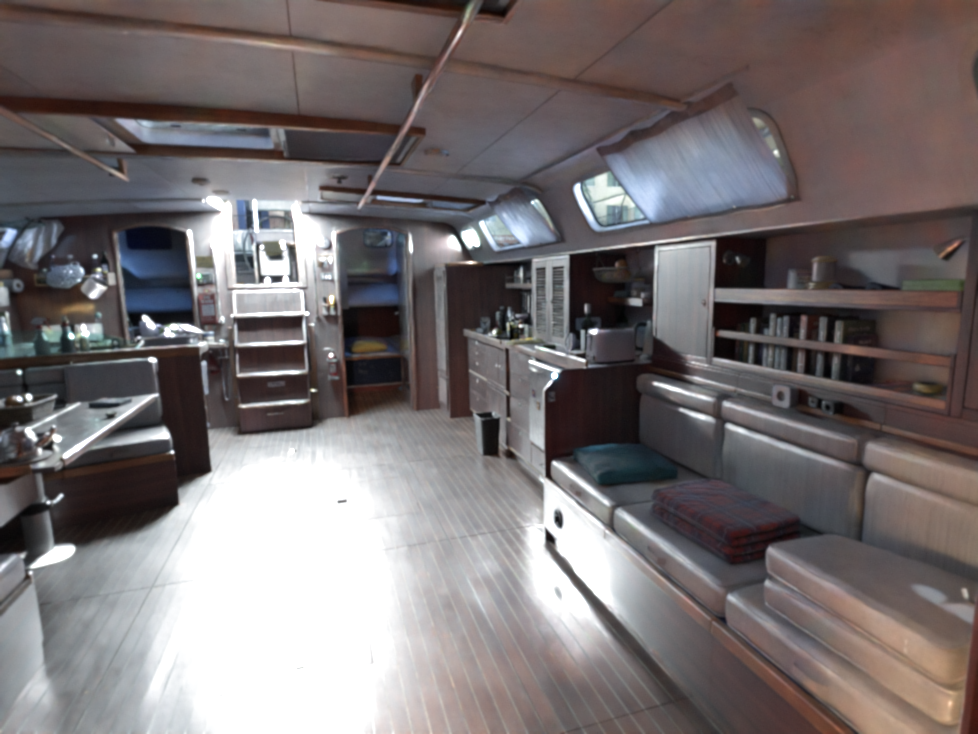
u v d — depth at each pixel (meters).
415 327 5.719
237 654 2.040
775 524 1.776
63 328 3.570
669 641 1.855
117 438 3.344
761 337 2.209
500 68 1.688
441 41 1.523
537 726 1.685
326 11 1.364
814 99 1.609
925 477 1.520
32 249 4.618
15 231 4.515
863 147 1.567
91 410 2.874
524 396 3.801
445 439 4.760
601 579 2.303
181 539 2.973
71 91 1.897
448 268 5.262
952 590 1.253
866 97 1.482
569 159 2.797
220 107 2.104
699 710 1.735
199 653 2.048
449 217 5.232
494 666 1.950
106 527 3.140
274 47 1.524
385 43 1.542
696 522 1.852
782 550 1.472
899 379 1.960
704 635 1.675
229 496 3.566
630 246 2.992
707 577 1.690
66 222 4.688
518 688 1.843
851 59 1.452
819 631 1.349
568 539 2.602
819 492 1.868
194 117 2.094
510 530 3.007
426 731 1.674
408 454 4.365
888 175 1.552
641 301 3.245
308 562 2.702
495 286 5.429
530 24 1.411
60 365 3.510
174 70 1.736
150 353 3.775
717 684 1.631
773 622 1.458
